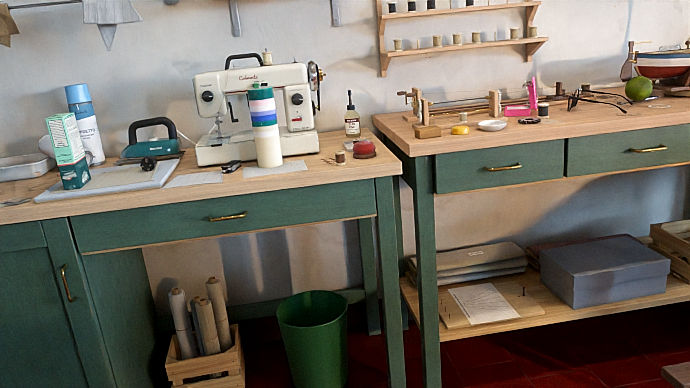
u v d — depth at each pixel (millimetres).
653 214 1963
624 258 1560
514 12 1673
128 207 1190
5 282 1221
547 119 1366
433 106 1728
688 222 1747
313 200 1256
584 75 1766
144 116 1616
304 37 1610
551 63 1738
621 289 1528
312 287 1863
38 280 1230
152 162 1323
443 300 1620
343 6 1599
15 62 1522
